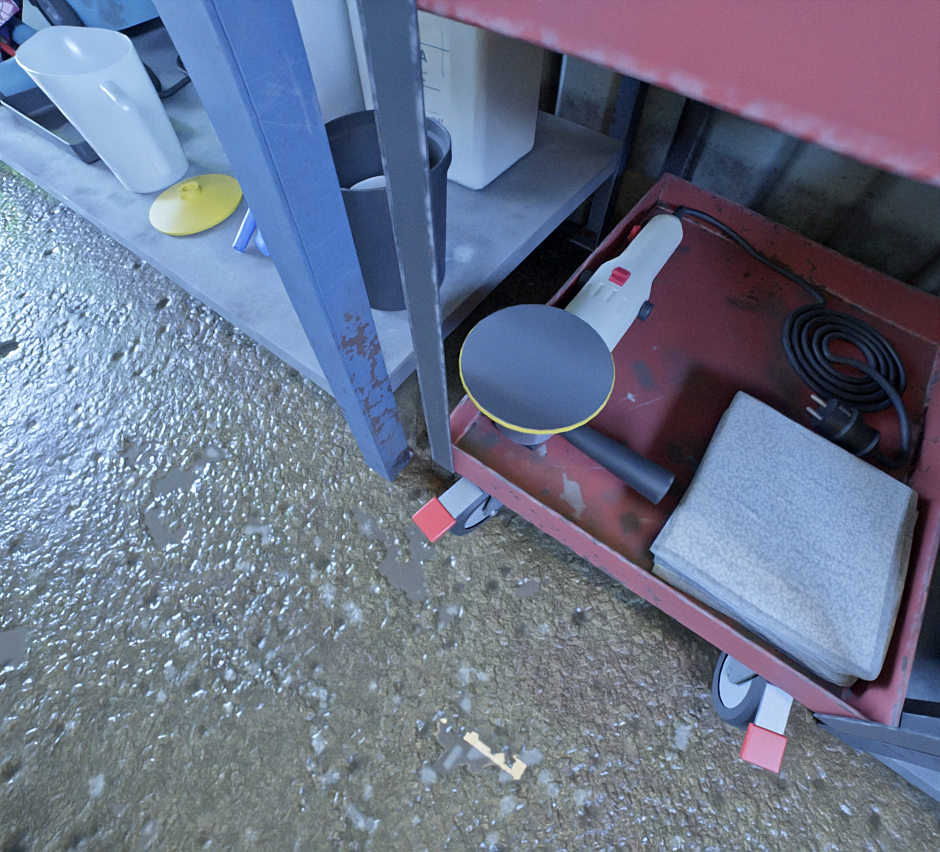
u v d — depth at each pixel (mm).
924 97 81
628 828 416
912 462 444
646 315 476
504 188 570
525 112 531
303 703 468
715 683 466
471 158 521
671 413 471
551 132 636
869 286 522
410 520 562
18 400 638
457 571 536
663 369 496
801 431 412
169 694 467
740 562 357
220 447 604
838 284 544
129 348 681
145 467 590
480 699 474
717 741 450
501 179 579
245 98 183
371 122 400
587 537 363
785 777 434
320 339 350
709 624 343
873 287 520
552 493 432
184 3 160
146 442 607
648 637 501
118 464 592
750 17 86
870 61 81
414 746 452
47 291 741
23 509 560
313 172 235
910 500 380
